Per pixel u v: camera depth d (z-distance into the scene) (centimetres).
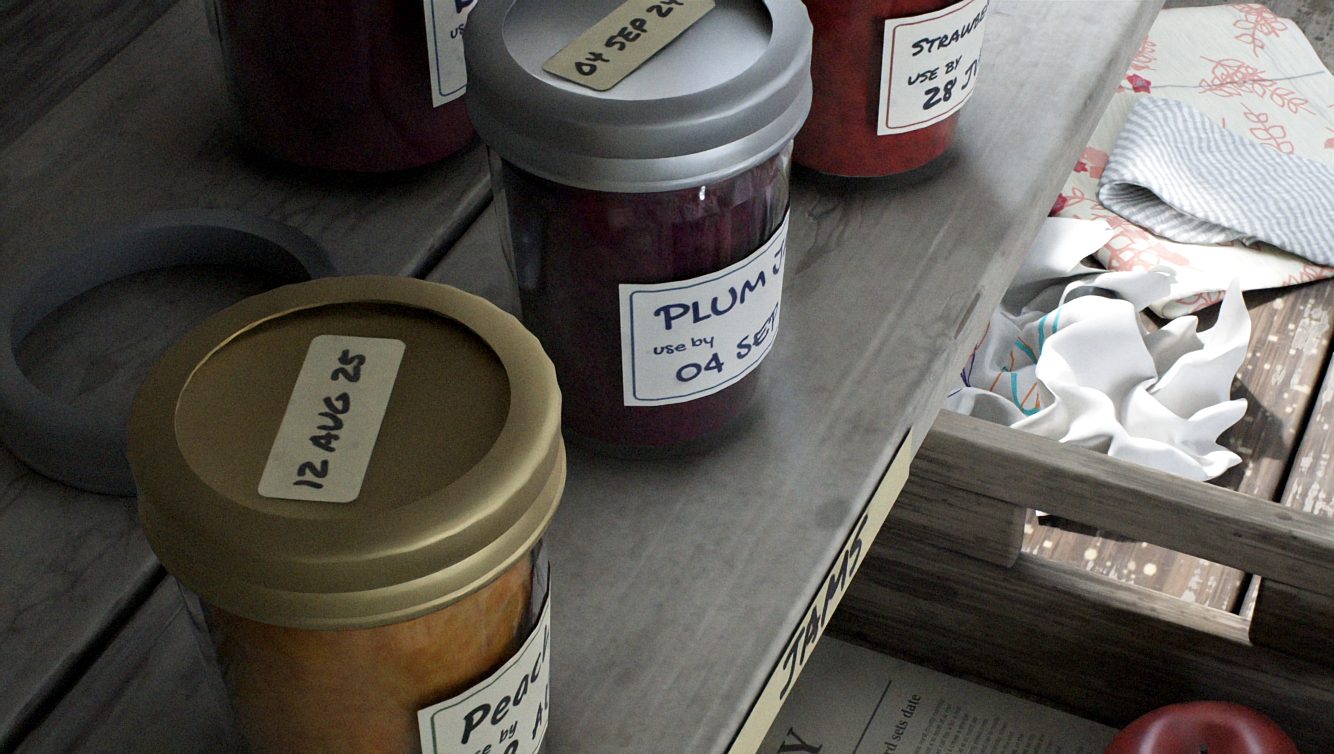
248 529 35.9
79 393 54.0
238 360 39.6
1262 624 81.1
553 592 48.9
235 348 39.7
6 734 46.1
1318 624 80.0
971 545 84.9
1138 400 99.1
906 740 87.0
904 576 87.6
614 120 44.6
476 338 39.8
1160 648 84.0
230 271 57.6
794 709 88.3
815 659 90.2
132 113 63.2
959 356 56.1
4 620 48.4
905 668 89.8
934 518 84.9
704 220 47.3
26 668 47.3
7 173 61.0
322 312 40.4
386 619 36.5
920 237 58.4
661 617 48.3
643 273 47.9
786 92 45.9
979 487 82.9
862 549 51.7
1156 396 100.7
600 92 45.9
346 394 38.8
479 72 46.0
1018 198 59.7
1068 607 84.8
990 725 87.5
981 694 88.7
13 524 50.6
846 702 88.5
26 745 45.7
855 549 51.1
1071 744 86.7
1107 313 99.0
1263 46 124.1
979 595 86.4
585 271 48.1
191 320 56.1
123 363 54.9
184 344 39.4
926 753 86.5
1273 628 81.0
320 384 39.0
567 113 44.8
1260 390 103.9
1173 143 114.4
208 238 57.3
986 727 87.4
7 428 52.1
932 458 83.0
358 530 35.8
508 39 47.4
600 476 51.6
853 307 56.2
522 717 41.1
